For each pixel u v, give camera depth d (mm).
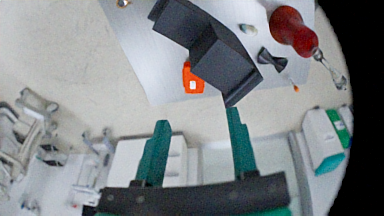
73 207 2360
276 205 60
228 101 345
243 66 297
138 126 2343
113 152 2618
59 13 1264
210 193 82
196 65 314
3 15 1213
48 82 1945
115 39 1451
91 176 2731
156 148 143
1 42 1492
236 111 140
